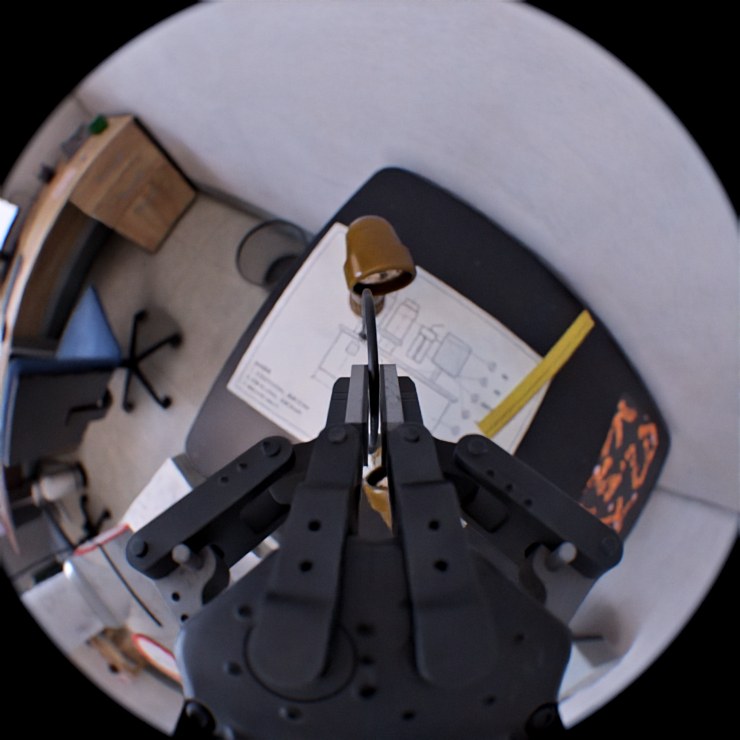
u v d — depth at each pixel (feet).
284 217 3.106
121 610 0.474
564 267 1.188
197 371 3.636
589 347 1.223
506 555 0.198
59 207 1.262
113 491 3.594
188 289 3.651
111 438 3.609
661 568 1.197
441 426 1.212
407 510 0.165
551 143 0.595
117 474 3.601
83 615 0.296
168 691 2.714
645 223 0.533
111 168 1.622
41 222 1.257
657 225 0.482
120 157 1.634
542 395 1.217
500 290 1.223
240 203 3.364
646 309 0.864
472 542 1.206
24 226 1.256
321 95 0.931
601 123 0.343
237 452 1.207
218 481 0.202
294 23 0.401
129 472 3.604
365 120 1.036
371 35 0.445
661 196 0.367
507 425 1.214
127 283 3.647
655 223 0.485
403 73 0.627
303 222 2.962
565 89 0.322
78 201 1.527
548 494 0.174
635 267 0.755
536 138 0.623
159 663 0.482
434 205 1.227
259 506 0.249
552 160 0.669
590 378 1.221
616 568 1.952
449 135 0.891
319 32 0.462
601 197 0.635
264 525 0.231
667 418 1.221
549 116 0.482
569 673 0.785
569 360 1.221
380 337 1.216
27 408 0.959
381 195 1.226
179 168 2.874
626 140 0.318
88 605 0.352
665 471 1.683
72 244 2.557
